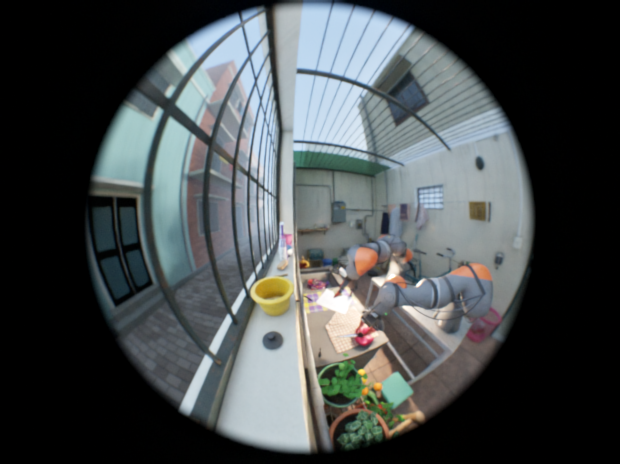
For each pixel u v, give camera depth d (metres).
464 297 0.135
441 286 0.216
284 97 0.575
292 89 0.500
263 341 0.173
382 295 0.370
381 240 0.636
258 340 0.177
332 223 2.757
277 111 0.692
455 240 0.854
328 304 0.800
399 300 0.304
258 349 0.153
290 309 0.302
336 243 2.841
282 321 0.251
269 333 0.186
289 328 0.228
